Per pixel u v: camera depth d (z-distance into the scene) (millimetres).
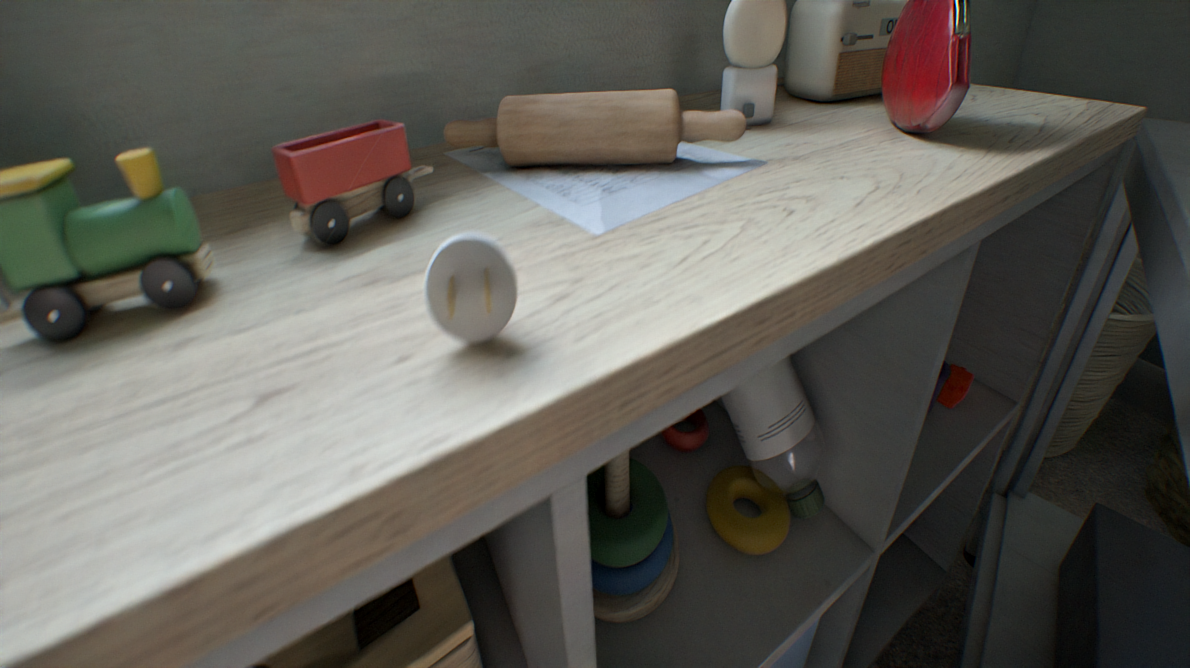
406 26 414
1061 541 619
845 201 263
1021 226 518
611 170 336
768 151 353
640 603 390
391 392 154
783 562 424
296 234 277
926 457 505
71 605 101
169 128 353
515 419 141
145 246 199
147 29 329
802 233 232
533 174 340
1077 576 523
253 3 355
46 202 180
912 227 234
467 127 348
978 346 587
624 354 162
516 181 329
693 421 558
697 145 377
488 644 386
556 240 243
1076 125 374
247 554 111
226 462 133
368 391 155
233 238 279
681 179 310
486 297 148
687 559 434
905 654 673
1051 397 620
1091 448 934
